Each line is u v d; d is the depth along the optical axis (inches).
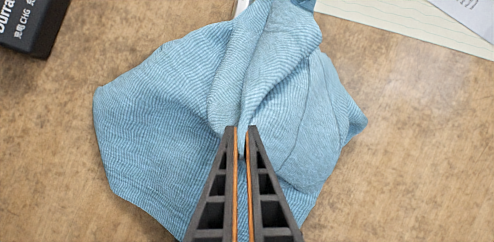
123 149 13.05
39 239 14.36
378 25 13.31
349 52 13.41
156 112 12.17
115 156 13.17
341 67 13.44
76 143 14.22
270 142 7.67
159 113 12.22
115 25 14.07
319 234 13.55
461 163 13.15
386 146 13.34
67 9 14.20
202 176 12.17
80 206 14.23
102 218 14.16
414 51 13.24
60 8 13.67
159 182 12.96
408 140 13.28
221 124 7.89
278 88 8.14
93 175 14.18
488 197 13.09
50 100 14.28
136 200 13.49
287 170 8.92
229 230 4.39
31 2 12.80
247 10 12.88
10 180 14.43
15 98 14.39
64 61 14.23
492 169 13.07
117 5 14.05
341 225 13.48
